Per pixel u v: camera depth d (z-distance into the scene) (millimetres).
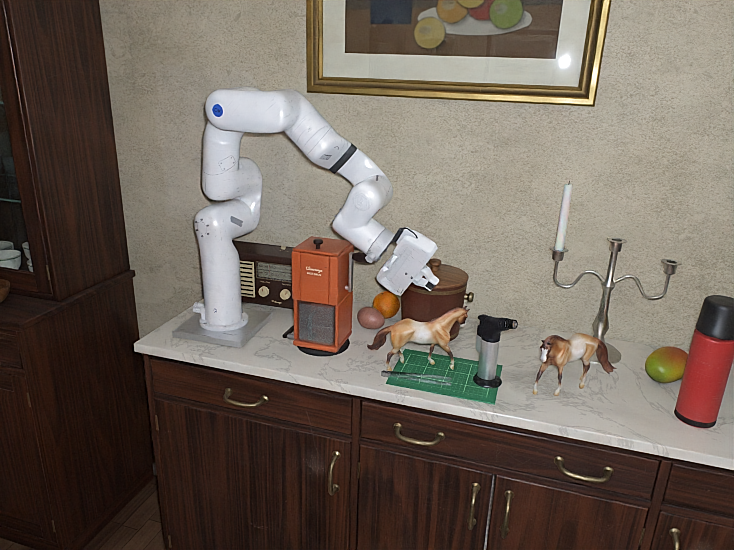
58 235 1648
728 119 1322
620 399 1259
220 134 1314
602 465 1174
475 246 1596
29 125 1510
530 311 1608
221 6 1595
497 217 1552
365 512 1402
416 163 1571
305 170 1676
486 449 1244
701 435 1142
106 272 1853
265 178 1723
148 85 1741
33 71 1499
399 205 1624
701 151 1358
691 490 1134
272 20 1565
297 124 1232
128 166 1856
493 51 1414
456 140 1520
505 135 1479
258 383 1374
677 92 1335
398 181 1603
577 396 1265
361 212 1243
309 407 1351
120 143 1837
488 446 1240
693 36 1291
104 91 1743
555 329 1603
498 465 1247
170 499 1597
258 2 1561
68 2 1575
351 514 1416
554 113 1428
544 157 1468
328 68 1548
